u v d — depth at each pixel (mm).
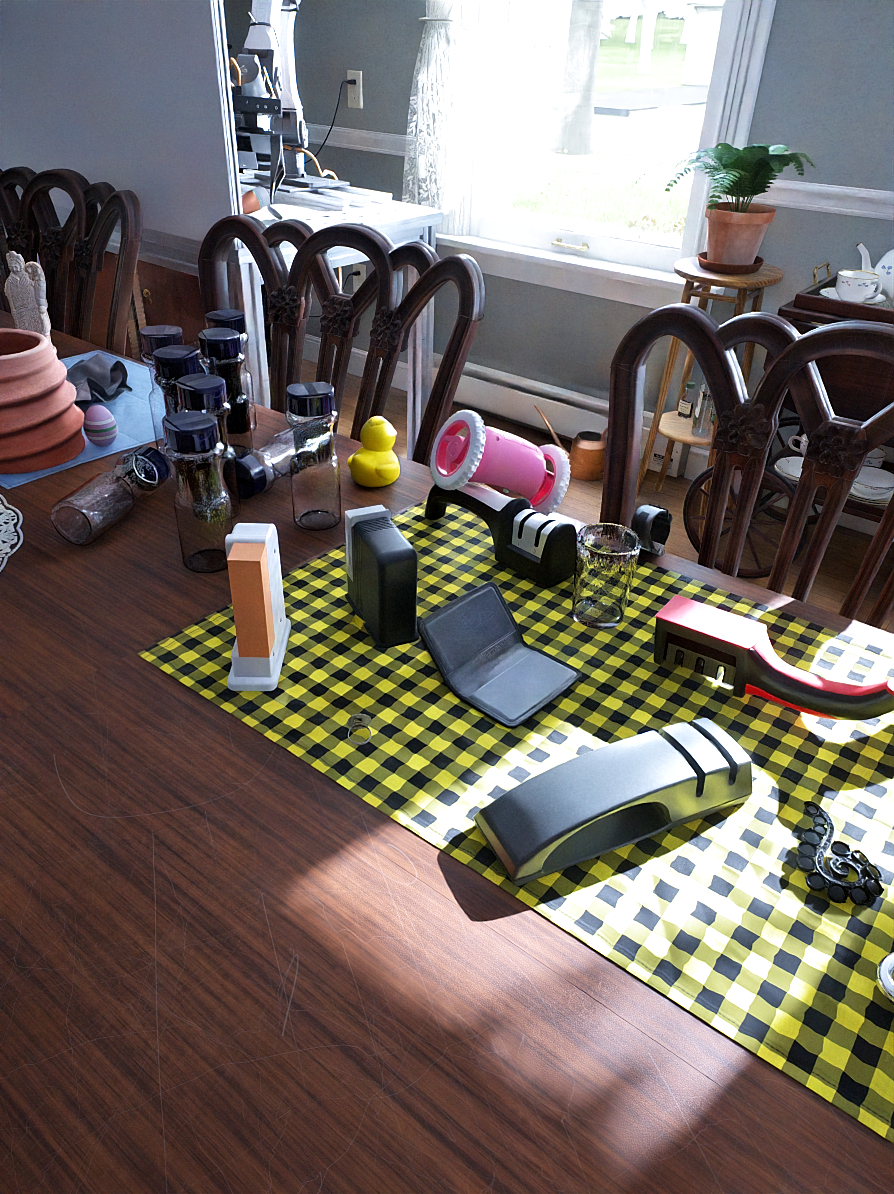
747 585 923
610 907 577
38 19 1673
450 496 978
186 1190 434
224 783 661
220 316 1141
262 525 740
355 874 594
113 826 623
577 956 547
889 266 2103
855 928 571
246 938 551
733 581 929
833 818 650
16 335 1115
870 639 847
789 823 644
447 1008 516
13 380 1042
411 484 1103
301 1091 474
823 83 2288
